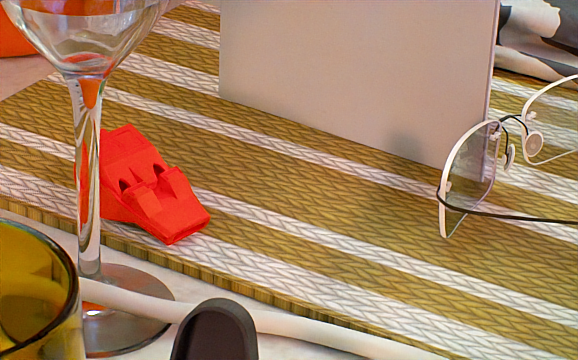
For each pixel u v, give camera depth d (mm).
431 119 639
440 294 563
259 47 674
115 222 597
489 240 598
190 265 573
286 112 679
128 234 590
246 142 660
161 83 707
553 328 547
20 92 692
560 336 543
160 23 766
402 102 644
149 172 596
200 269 571
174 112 682
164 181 595
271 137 665
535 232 605
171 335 540
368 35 641
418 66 633
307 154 653
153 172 601
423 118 641
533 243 598
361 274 573
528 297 564
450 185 584
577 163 657
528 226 609
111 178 589
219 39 753
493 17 607
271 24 666
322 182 632
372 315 549
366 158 652
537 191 634
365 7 637
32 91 693
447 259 585
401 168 646
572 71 718
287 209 612
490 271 579
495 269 580
